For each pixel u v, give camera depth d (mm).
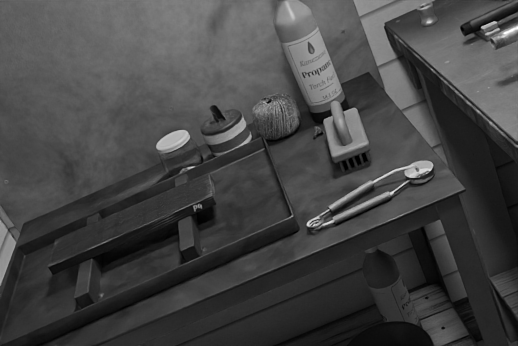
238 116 1348
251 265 1044
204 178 1225
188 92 1449
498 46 1002
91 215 1362
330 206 1064
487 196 1579
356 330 1671
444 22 1311
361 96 1383
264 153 1336
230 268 1059
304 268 1036
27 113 1430
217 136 1337
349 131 1187
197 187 1207
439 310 1618
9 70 1389
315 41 1279
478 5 1314
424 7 1336
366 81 1434
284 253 1035
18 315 1193
